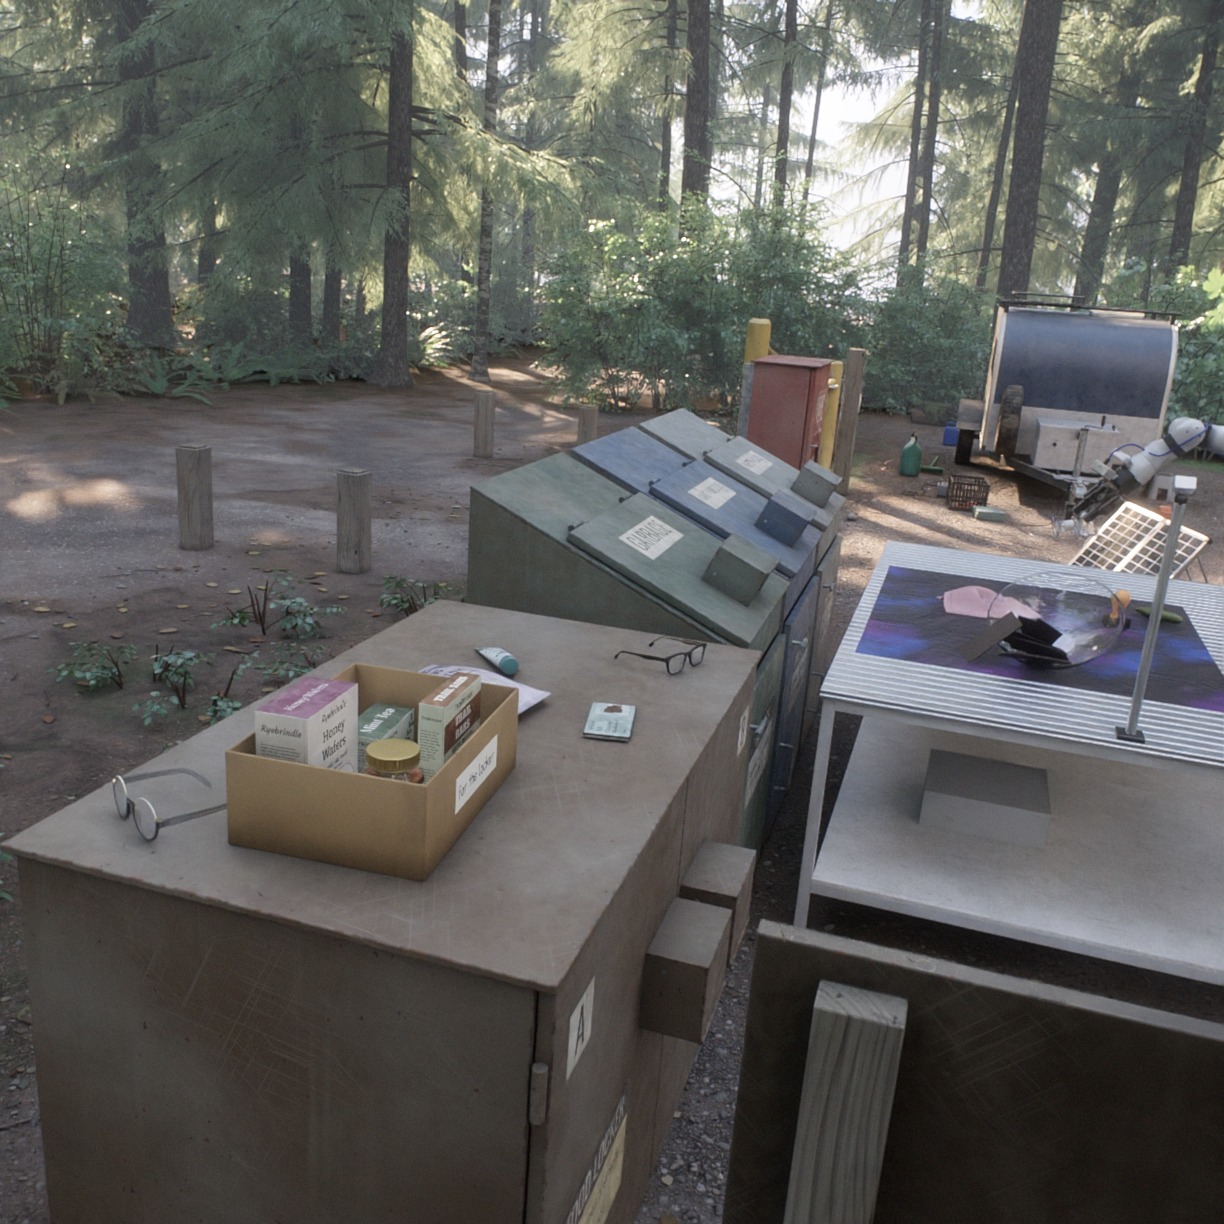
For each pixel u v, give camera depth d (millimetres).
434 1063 1290
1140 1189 624
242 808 1413
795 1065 671
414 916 1306
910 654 3072
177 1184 1474
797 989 657
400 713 1681
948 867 3006
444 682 1609
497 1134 1288
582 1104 1417
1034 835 3137
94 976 1422
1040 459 9406
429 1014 1274
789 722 3499
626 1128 1722
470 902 1343
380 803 1363
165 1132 1455
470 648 2228
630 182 25214
